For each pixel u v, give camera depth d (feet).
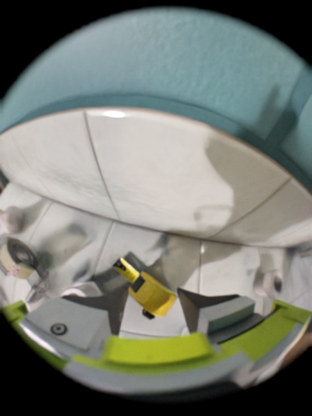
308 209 0.226
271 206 0.262
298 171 0.178
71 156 0.213
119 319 0.166
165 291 0.262
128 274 0.370
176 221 0.424
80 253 0.381
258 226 0.373
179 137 0.166
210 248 0.537
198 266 0.471
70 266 0.334
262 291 0.366
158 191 0.292
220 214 0.340
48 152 0.196
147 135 0.169
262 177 0.193
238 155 0.170
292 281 0.458
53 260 0.316
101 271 0.368
